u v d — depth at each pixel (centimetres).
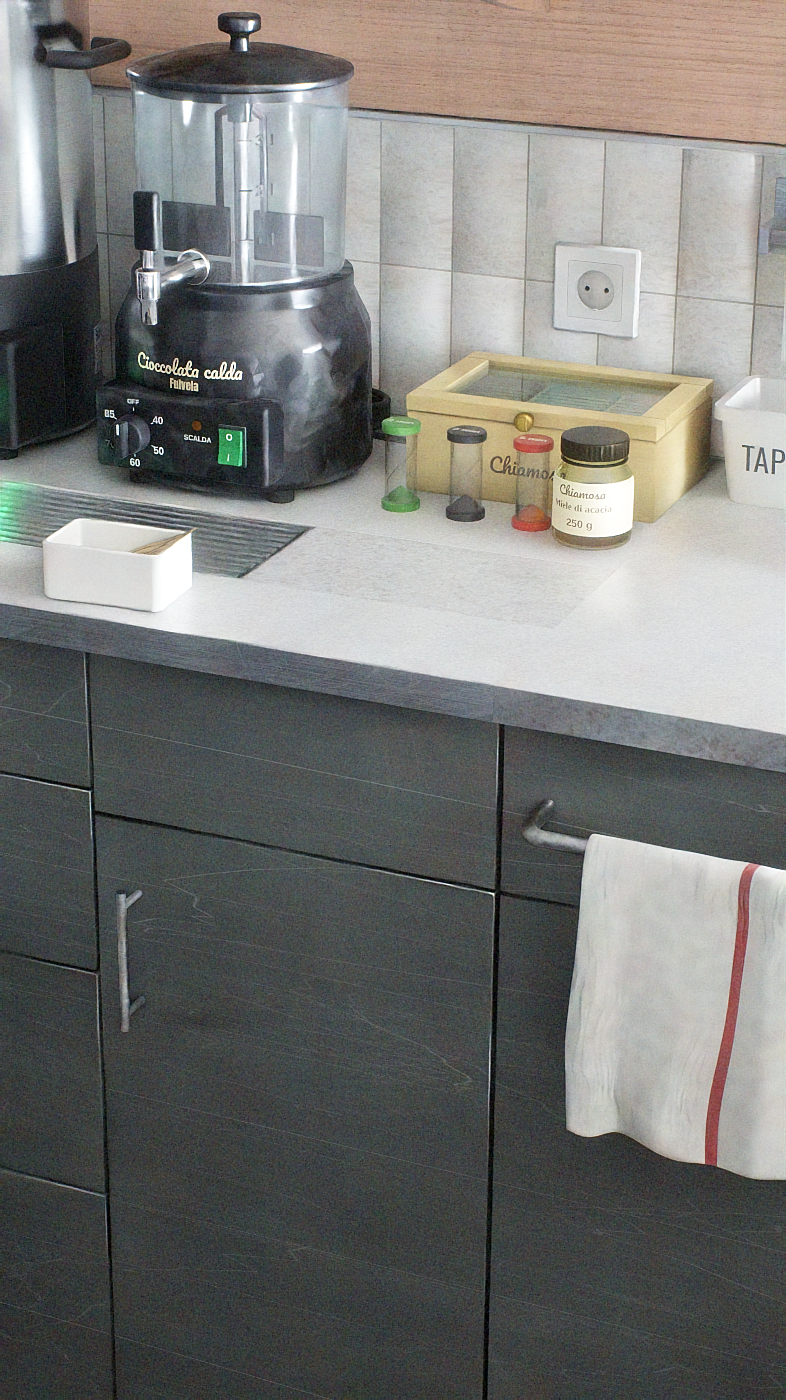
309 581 222.2
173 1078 229.6
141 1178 235.0
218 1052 226.7
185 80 228.4
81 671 218.6
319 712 210.9
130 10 261.2
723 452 254.2
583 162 249.3
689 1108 202.0
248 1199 231.0
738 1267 213.4
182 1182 233.3
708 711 197.3
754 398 247.5
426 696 204.2
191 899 222.2
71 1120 235.9
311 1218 229.0
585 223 251.4
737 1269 213.5
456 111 251.5
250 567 225.9
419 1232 224.9
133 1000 228.4
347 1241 228.3
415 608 216.5
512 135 251.2
